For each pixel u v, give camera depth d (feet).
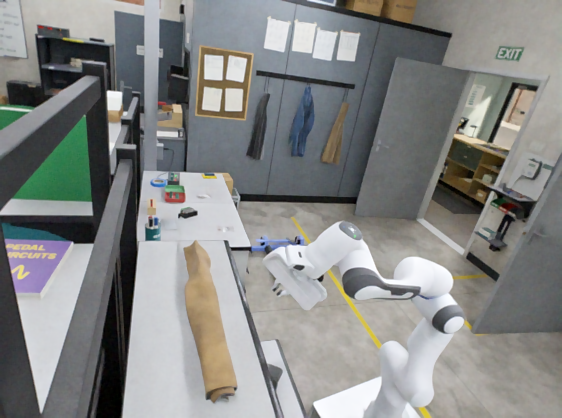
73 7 19.885
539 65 11.185
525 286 9.159
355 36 13.478
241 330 2.822
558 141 10.616
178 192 7.742
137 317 2.766
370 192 15.397
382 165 14.899
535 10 11.338
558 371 8.928
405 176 15.355
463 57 14.021
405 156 14.905
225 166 14.411
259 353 2.642
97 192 3.299
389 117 13.974
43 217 3.540
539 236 8.409
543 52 11.075
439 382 8.007
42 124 1.492
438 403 7.487
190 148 13.664
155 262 3.449
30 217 3.504
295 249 3.162
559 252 8.801
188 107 13.477
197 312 2.785
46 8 19.571
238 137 14.009
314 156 15.361
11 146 1.200
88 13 20.202
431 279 3.403
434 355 3.932
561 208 8.122
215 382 2.208
